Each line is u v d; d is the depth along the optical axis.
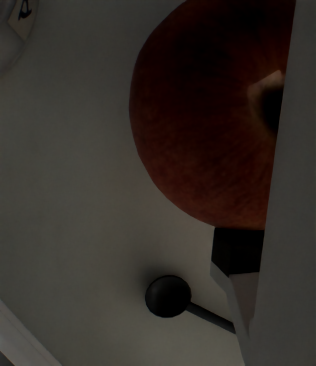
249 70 0.085
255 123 0.089
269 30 0.085
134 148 0.138
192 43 0.083
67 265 0.137
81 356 0.147
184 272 0.156
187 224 0.152
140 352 0.156
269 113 0.102
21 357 0.119
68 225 0.135
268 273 0.071
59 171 0.129
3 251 0.127
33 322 0.136
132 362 0.156
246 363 0.098
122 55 0.129
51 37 0.118
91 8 0.121
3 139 0.119
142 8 0.127
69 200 0.133
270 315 0.070
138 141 0.098
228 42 0.083
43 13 0.115
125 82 0.131
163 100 0.086
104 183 0.136
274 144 0.092
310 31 0.058
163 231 0.149
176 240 0.152
